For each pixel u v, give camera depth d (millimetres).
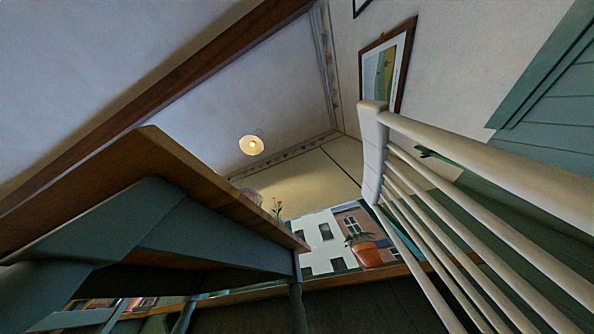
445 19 477
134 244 121
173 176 171
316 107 1814
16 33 1121
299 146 2178
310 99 1733
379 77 849
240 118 1816
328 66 1415
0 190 2268
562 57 321
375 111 204
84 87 1416
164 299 931
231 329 629
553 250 428
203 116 1748
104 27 1145
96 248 101
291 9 1088
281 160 1969
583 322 330
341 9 900
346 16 887
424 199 187
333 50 1182
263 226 310
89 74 1347
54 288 83
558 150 386
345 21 915
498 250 475
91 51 1237
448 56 513
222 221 244
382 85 855
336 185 1079
